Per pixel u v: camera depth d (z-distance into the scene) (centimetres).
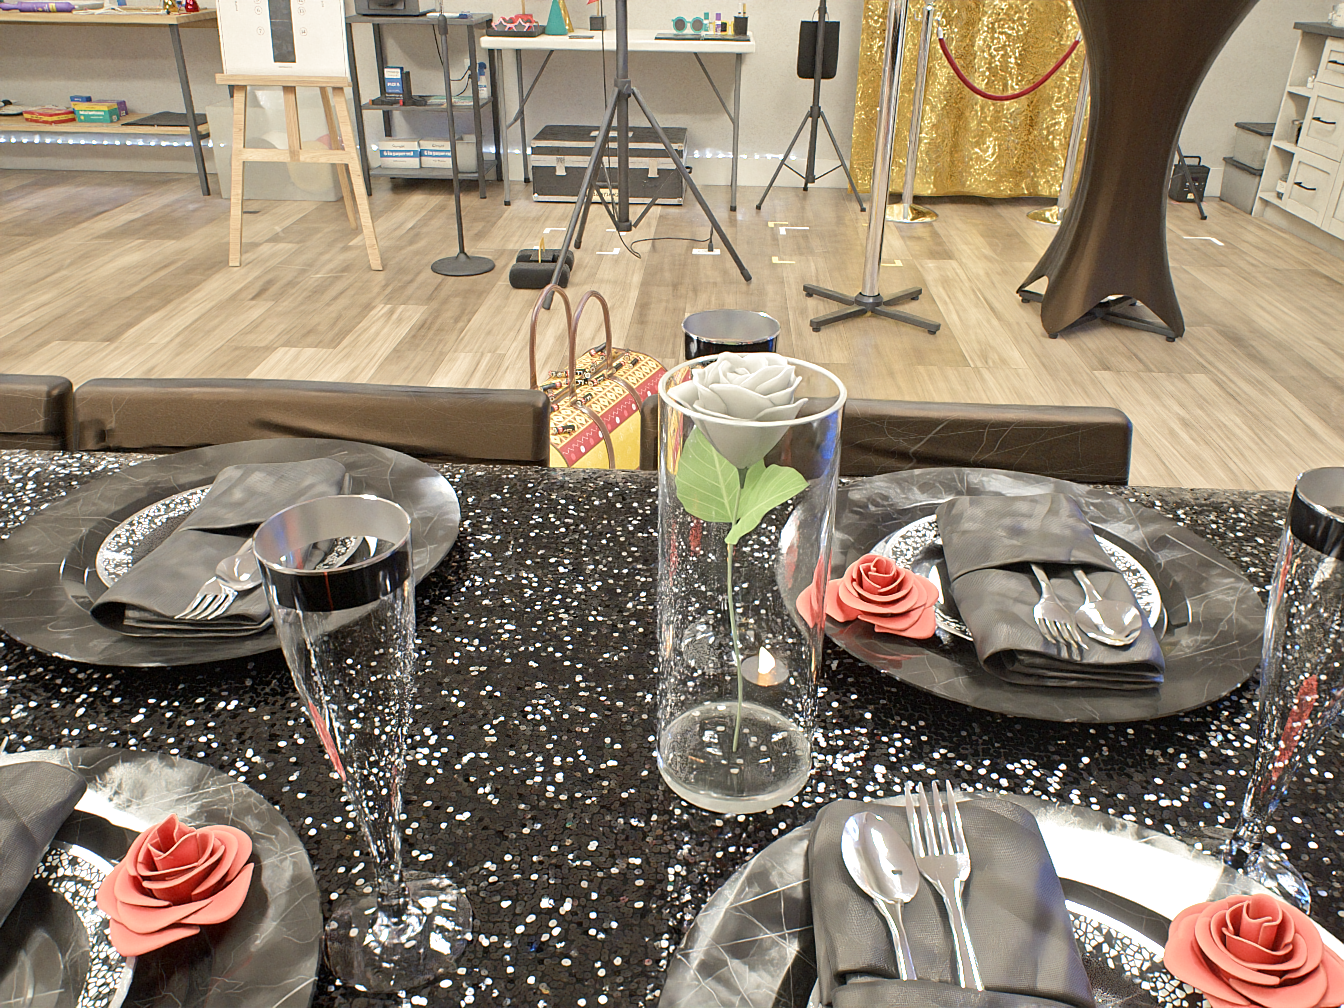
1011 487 88.3
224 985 46.2
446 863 54.3
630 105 538.1
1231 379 318.7
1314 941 45.6
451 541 78.6
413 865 54.1
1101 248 338.9
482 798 58.4
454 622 73.0
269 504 79.5
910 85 492.3
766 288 394.0
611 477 92.6
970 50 483.3
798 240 456.1
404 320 356.6
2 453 95.2
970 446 96.0
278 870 51.3
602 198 375.9
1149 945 48.0
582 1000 47.4
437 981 48.2
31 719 63.7
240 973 46.6
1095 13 311.0
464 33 525.6
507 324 354.4
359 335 342.9
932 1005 42.2
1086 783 60.0
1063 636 65.3
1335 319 370.5
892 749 62.3
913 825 51.5
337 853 54.8
